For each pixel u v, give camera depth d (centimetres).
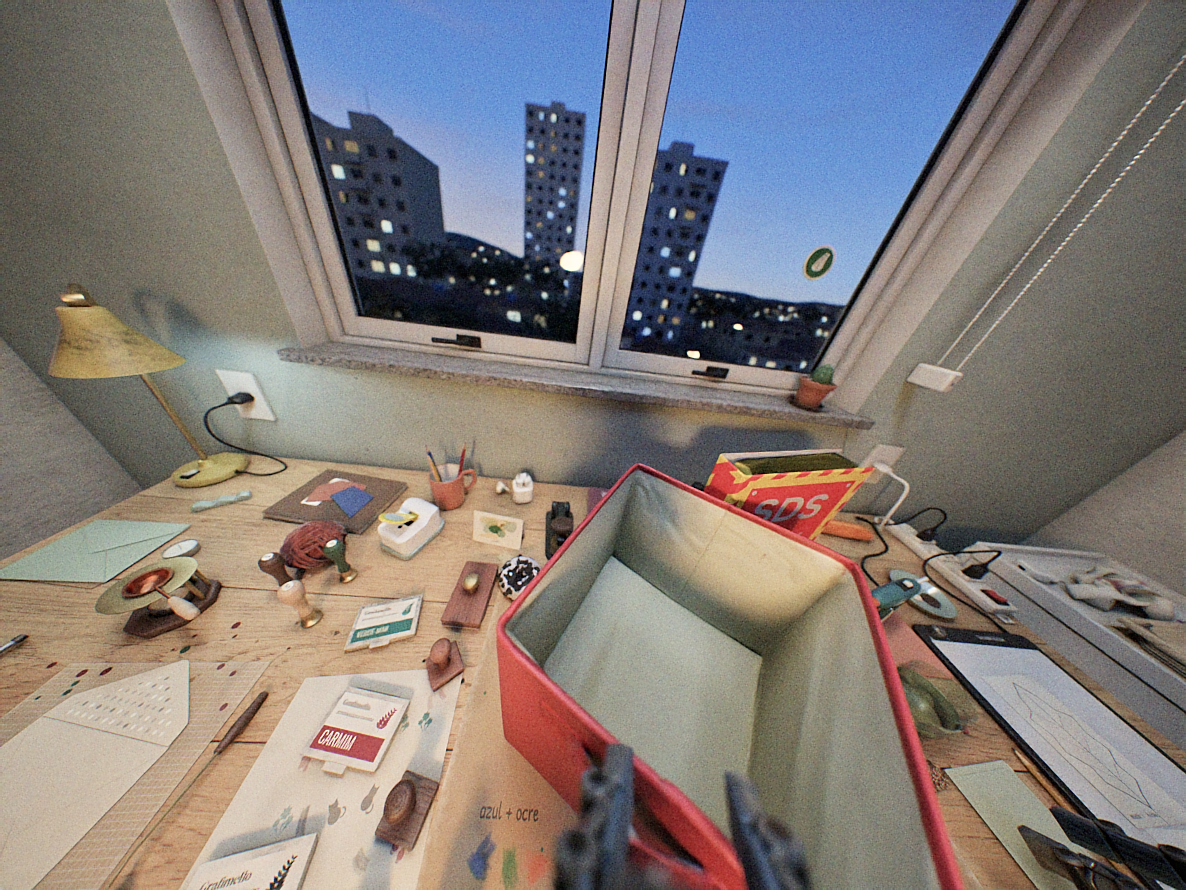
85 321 36.9
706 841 13.6
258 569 47.4
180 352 59.4
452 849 27.3
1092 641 53.4
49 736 29.9
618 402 65.1
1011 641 52.2
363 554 52.0
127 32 37.2
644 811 16.9
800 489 40.9
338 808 28.4
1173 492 68.8
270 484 63.6
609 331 65.4
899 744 18.0
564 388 60.1
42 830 25.4
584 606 43.4
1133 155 43.0
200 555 48.2
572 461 74.1
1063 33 41.5
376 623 41.6
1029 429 68.4
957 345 58.0
